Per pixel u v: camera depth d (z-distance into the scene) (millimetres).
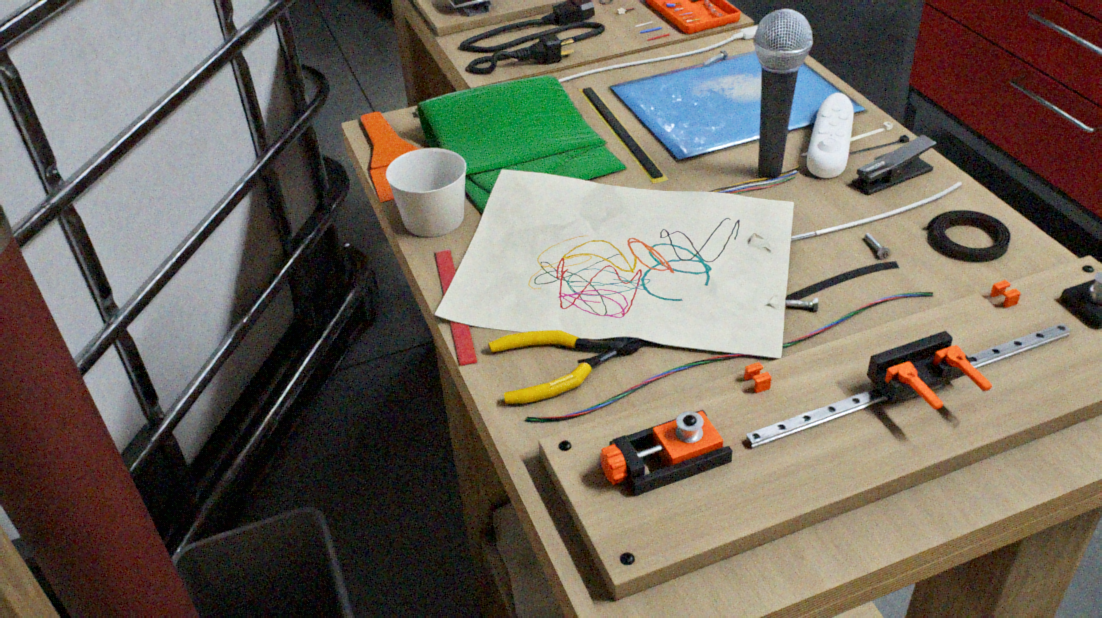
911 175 963
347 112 2893
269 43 1709
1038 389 728
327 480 1867
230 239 1683
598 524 657
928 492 686
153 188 1474
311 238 1880
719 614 623
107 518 793
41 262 1284
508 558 1346
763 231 912
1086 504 703
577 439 713
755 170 990
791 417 719
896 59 2973
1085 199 2061
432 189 965
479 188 980
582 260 895
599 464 695
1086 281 799
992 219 897
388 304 2240
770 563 649
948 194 944
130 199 1429
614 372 788
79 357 1339
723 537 644
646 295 855
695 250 898
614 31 1233
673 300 848
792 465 686
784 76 899
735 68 1140
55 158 1251
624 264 887
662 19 1251
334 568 1347
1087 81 1973
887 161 953
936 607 969
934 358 722
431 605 1656
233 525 1786
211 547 1396
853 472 679
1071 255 868
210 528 1796
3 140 1198
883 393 717
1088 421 727
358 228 2462
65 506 760
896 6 3238
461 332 829
